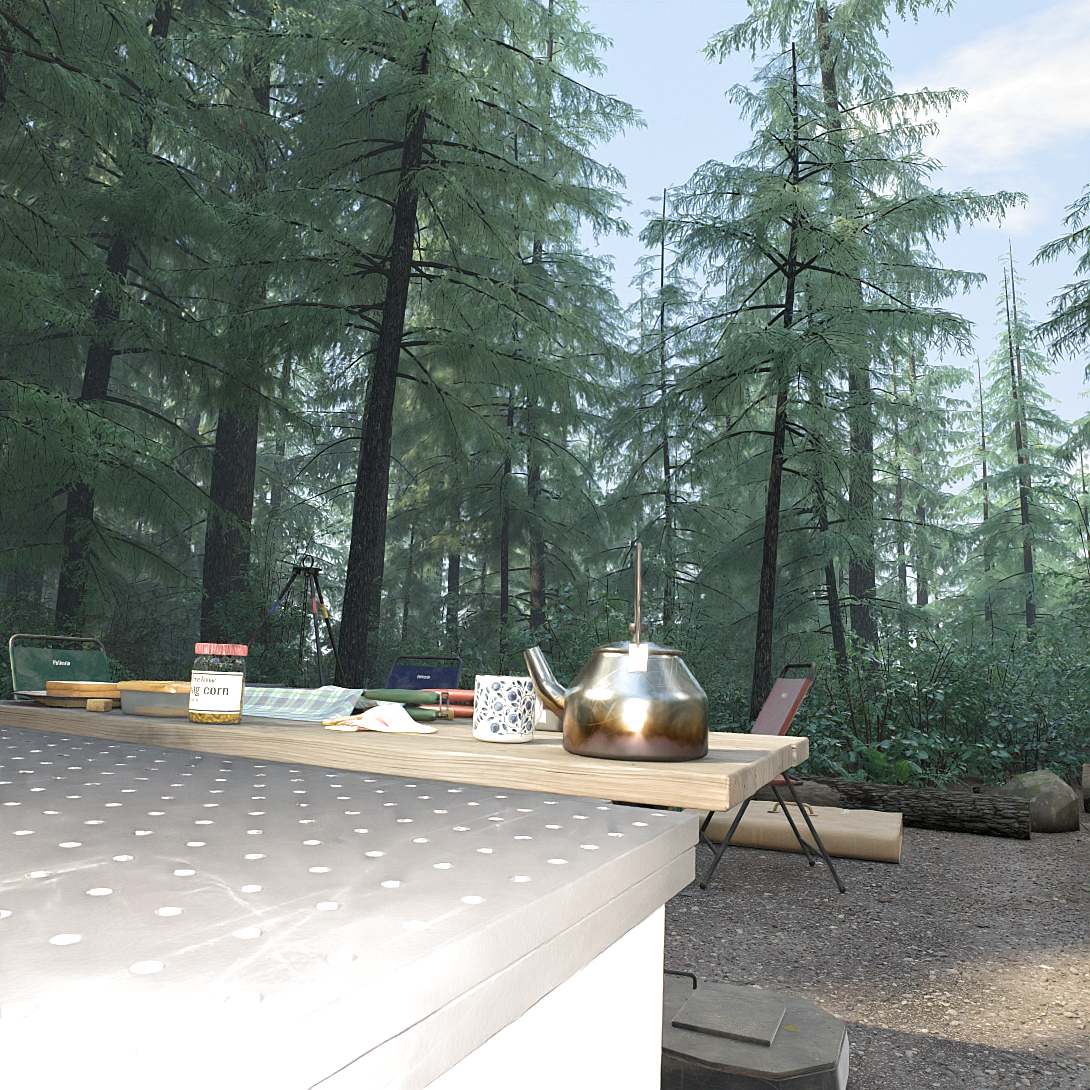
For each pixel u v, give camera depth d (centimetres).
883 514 3289.4
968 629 2508.0
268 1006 13.0
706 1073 143.1
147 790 33.4
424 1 932.5
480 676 111.9
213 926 16.8
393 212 1136.4
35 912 16.9
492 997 18.1
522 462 1178.0
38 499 1105.6
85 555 1040.1
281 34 964.0
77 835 24.4
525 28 1265.6
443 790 37.6
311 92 1424.6
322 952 15.6
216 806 30.7
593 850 26.0
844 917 280.8
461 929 17.5
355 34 876.5
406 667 546.8
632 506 1686.0
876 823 398.2
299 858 23.2
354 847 25.0
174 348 1059.8
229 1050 11.4
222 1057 11.2
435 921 18.0
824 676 1372.4
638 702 92.5
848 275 919.0
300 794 34.6
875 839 369.7
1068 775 714.6
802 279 1370.9
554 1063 23.0
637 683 93.9
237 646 122.2
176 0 1327.1
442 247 1197.8
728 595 1691.0
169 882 19.9
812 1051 148.2
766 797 513.1
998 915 285.0
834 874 313.1
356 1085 13.7
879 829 380.4
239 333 985.1
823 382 755.6
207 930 16.5
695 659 1168.9
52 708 134.0
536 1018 22.1
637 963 29.5
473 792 37.4
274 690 158.8
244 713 144.3
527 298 1050.3
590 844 26.9
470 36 1011.0
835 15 1836.9
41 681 406.5
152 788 34.0
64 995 12.8
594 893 23.3
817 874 343.2
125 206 969.0
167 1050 11.2
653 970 31.1
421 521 2177.4
